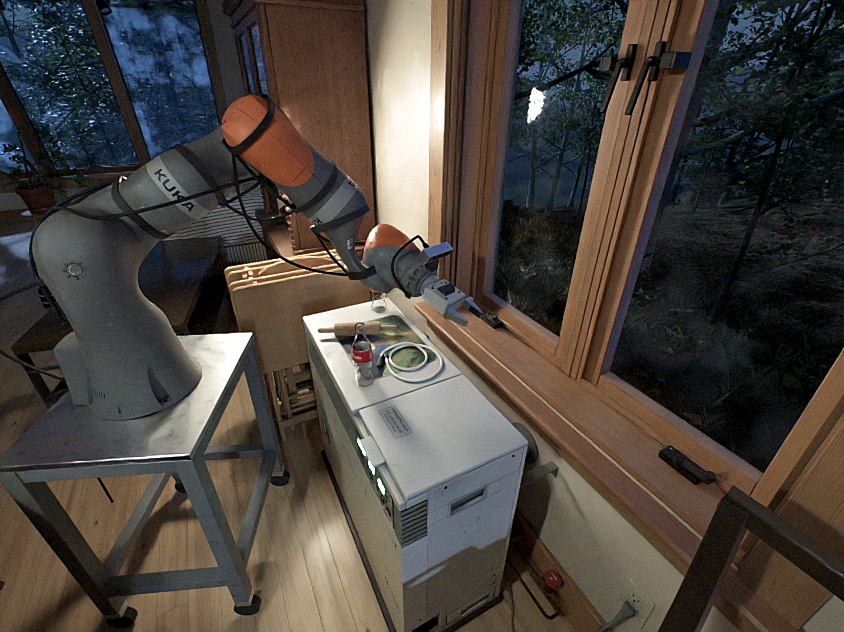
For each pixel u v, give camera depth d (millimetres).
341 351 1158
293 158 788
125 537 1137
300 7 1334
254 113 739
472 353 1230
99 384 880
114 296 790
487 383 1248
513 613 1154
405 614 955
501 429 898
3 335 2423
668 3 683
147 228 833
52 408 928
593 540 997
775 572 614
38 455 811
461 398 987
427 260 884
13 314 2644
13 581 1226
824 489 534
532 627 1129
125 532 1149
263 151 760
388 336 1227
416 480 781
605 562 976
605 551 967
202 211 832
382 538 972
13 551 1305
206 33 4124
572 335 1055
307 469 1590
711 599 527
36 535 1351
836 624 572
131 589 1027
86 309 777
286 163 786
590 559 1024
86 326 805
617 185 843
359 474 1054
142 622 1135
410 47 1239
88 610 1160
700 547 527
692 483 805
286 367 1546
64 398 958
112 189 802
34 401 1921
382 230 985
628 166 813
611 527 930
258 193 2850
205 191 766
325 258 1552
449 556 931
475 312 930
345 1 1385
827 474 528
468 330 1314
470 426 906
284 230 1994
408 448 850
